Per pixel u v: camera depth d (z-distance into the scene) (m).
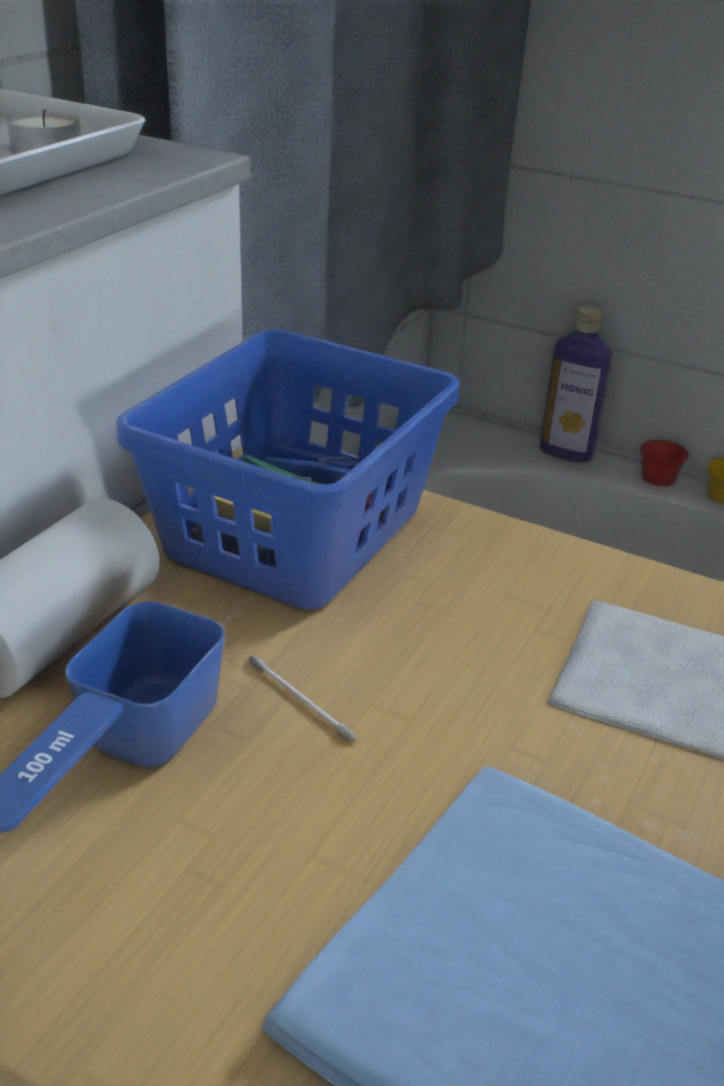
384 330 1.067
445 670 0.517
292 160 0.815
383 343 1.076
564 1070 0.341
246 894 0.405
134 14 0.716
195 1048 0.354
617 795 0.455
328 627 0.541
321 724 0.483
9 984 0.370
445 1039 0.347
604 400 1.407
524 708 0.497
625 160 1.251
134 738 0.442
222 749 0.467
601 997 0.366
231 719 0.483
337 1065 0.340
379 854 0.423
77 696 0.442
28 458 0.539
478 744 0.476
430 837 0.423
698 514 1.334
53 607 0.482
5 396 0.512
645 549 1.381
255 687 0.501
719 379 1.320
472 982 0.366
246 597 0.559
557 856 0.415
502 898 0.399
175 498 0.545
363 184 0.955
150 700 0.488
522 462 1.401
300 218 0.845
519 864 0.412
